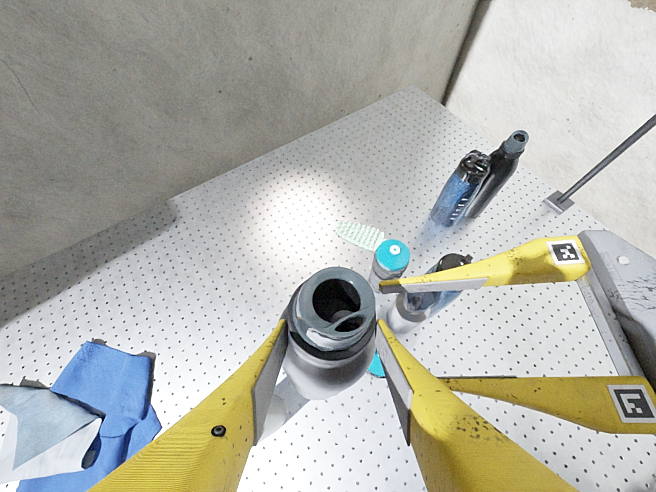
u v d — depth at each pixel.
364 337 0.142
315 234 0.781
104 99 0.726
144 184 0.964
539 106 1.236
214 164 1.066
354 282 0.133
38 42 0.590
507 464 0.059
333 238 0.774
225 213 0.823
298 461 0.542
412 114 1.007
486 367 0.612
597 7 0.938
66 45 0.616
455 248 0.750
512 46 1.203
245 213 0.821
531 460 0.060
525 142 0.574
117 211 0.980
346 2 0.898
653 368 0.137
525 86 1.241
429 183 0.856
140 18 0.652
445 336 0.644
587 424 0.134
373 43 1.072
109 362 0.634
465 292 0.692
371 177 0.873
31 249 0.903
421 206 0.817
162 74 0.757
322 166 0.900
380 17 1.006
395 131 0.968
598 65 1.009
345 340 0.126
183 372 0.622
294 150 0.937
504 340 0.637
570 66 1.076
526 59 1.185
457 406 0.078
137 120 0.806
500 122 1.421
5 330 0.677
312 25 0.891
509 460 0.060
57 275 0.742
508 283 0.182
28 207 0.810
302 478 0.530
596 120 1.095
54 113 0.689
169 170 0.979
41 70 0.623
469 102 1.507
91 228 0.970
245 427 0.081
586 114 1.111
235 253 0.760
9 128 0.662
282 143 1.181
